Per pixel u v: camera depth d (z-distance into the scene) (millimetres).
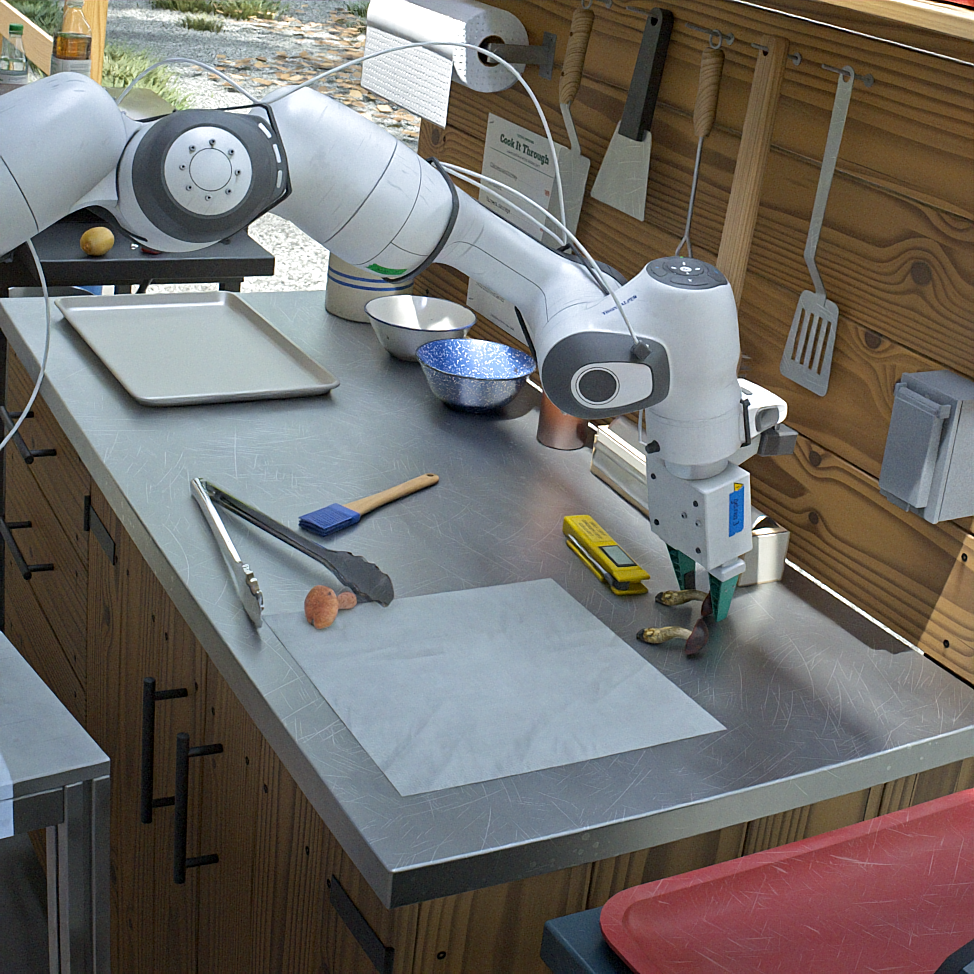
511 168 2205
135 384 1931
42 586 2027
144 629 1626
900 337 1564
